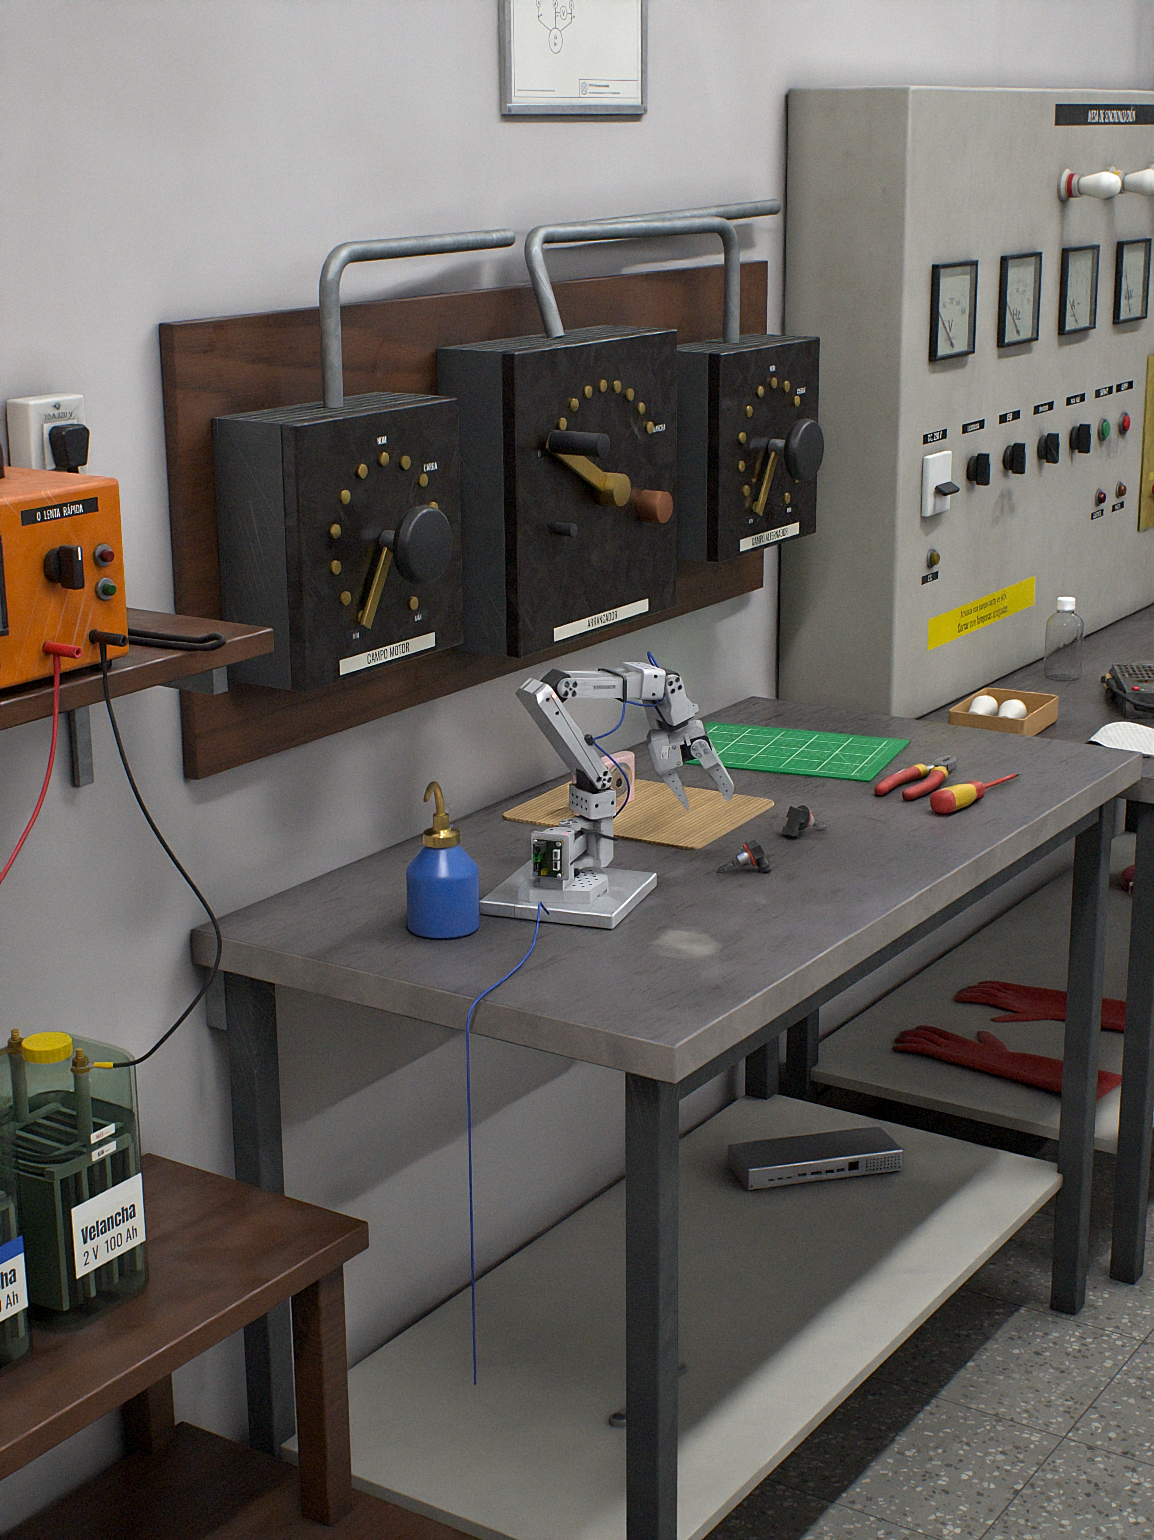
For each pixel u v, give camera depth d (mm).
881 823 2856
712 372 3026
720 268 3200
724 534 3089
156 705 2408
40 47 2149
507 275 2820
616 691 2518
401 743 2776
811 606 3494
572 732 2500
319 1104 2743
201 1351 2135
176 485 2365
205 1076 2560
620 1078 3336
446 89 2667
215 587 2426
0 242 2142
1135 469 4189
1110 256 3936
